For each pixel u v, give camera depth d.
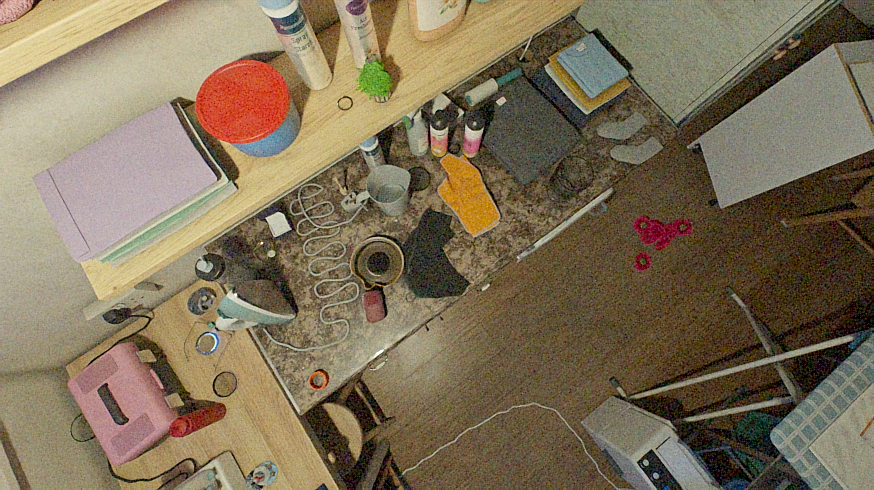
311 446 1.078
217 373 1.122
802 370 1.863
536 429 1.783
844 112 1.341
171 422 0.977
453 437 1.769
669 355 1.872
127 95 0.578
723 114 2.205
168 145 0.574
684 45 1.013
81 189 0.555
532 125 1.106
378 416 1.787
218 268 0.846
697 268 1.981
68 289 0.863
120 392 0.977
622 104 1.179
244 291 0.784
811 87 1.443
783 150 1.583
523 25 0.706
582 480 1.733
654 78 1.153
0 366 0.946
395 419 1.772
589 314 1.916
